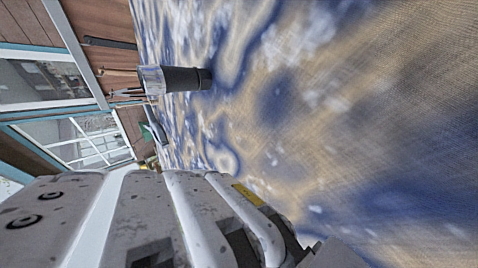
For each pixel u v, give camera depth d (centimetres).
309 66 8.4
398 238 7.6
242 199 5.4
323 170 9.7
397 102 6.2
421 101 5.7
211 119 20.0
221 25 12.9
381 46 6.0
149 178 5.3
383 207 7.7
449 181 5.7
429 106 5.6
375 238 8.5
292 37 8.6
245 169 17.1
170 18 20.2
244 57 12.0
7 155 193.2
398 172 6.8
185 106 26.4
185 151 36.3
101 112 229.9
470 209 5.6
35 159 219.5
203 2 13.8
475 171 5.2
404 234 7.4
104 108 61.3
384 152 7.0
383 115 6.6
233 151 18.0
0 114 160.5
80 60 45.6
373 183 7.7
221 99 16.5
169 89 13.5
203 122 22.4
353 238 9.5
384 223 7.9
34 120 183.3
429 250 6.8
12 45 133.1
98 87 54.2
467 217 5.7
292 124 10.4
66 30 39.4
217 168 23.7
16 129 181.9
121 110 250.8
